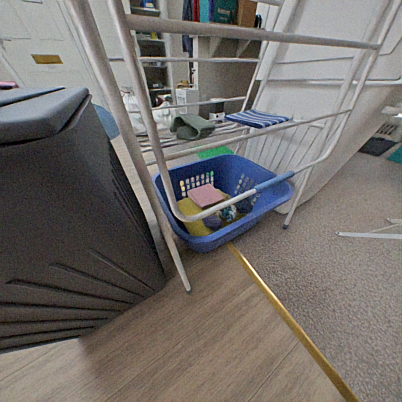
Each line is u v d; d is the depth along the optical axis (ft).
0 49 5.361
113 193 0.599
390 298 1.468
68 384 1.112
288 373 1.122
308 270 1.698
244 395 1.051
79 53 6.335
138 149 0.557
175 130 1.031
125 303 1.204
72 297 0.730
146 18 0.339
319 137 1.492
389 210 2.376
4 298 0.504
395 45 0.899
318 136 1.496
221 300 1.497
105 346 1.264
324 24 1.113
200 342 1.266
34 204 0.347
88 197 0.429
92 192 0.438
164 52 8.795
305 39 0.584
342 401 1.021
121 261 0.732
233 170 2.498
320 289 1.547
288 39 0.548
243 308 1.441
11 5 4.943
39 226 0.391
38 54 5.832
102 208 0.489
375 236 1.684
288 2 1.237
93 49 0.376
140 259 0.861
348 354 1.188
